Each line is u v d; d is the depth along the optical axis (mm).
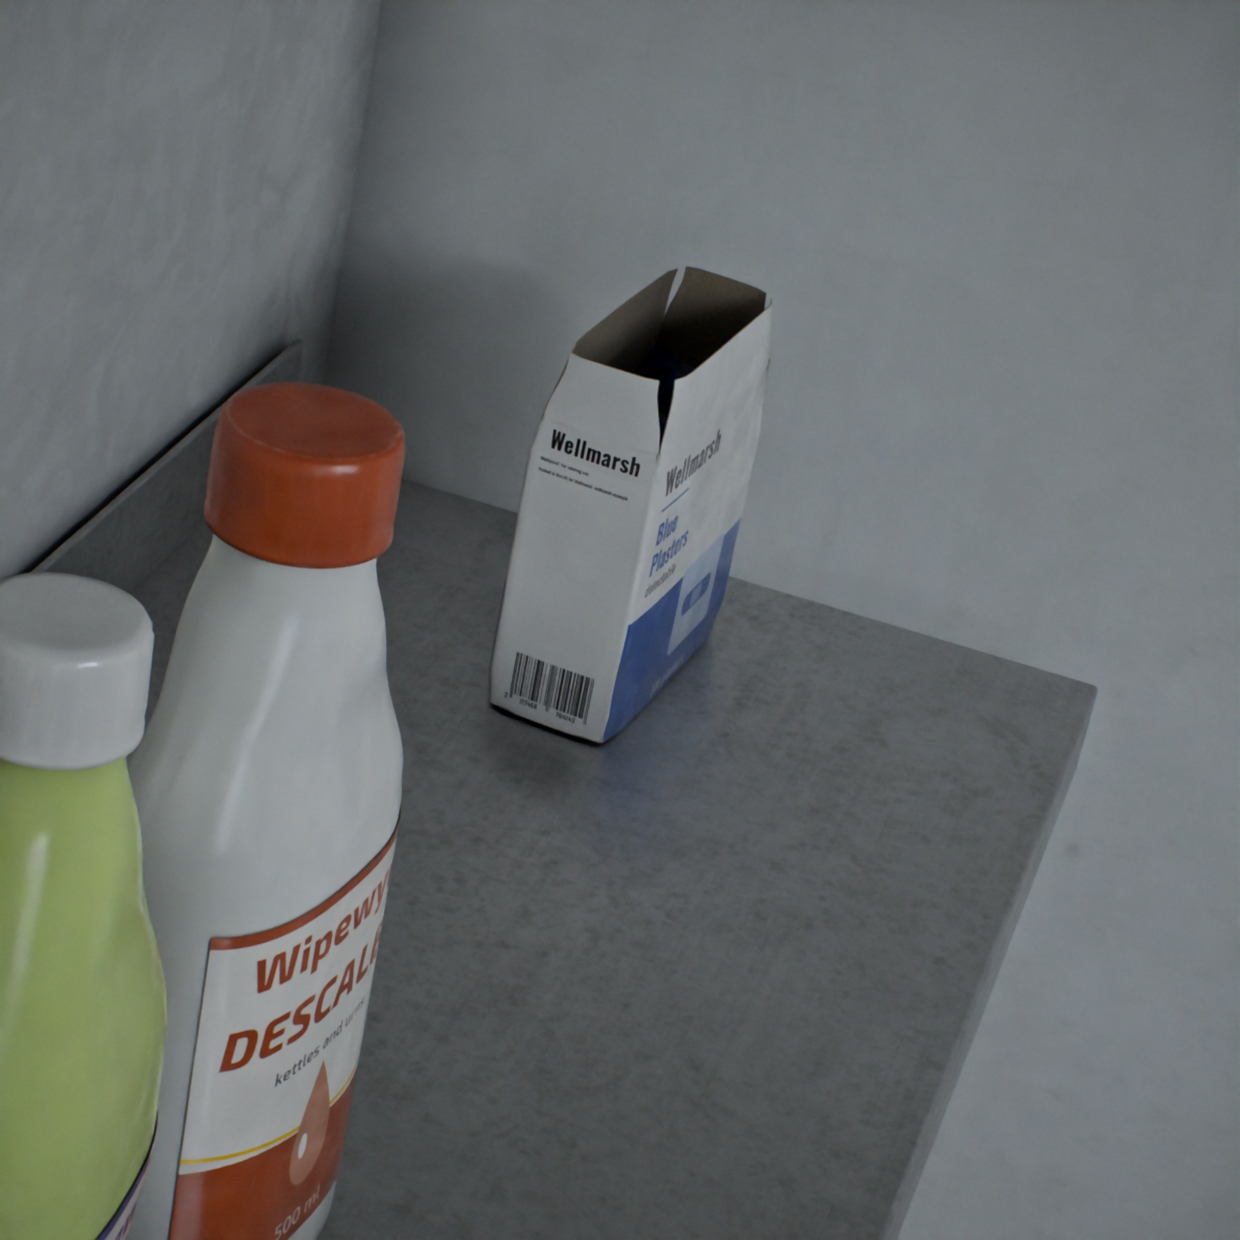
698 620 1062
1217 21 1057
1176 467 1123
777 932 936
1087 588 1151
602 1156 829
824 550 1174
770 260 1135
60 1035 571
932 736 1056
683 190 1134
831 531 1170
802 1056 884
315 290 1161
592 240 1151
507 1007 880
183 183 1002
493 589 1090
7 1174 570
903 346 1134
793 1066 879
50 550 984
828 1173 840
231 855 675
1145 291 1101
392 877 925
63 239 922
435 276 1174
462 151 1151
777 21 1100
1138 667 1158
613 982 899
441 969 890
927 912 961
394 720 720
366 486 661
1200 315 1099
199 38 978
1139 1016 1214
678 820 981
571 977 898
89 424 984
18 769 560
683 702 1046
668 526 991
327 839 692
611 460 971
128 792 577
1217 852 1178
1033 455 1136
